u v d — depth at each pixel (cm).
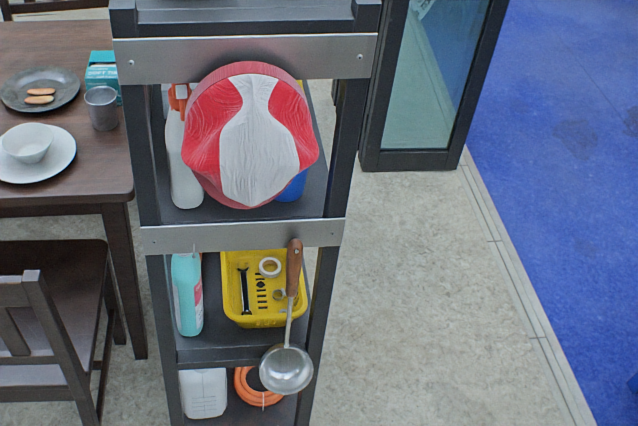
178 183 108.2
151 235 106.8
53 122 158.7
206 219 111.1
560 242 234.5
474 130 279.8
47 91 165.6
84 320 153.2
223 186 84.8
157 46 82.3
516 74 311.7
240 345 139.2
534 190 253.8
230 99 81.0
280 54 84.7
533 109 291.9
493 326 208.0
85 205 150.3
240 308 145.8
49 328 120.1
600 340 204.8
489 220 241.8
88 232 232.5
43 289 111.2
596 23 349.7
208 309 145.6
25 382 141.3
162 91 125.8
